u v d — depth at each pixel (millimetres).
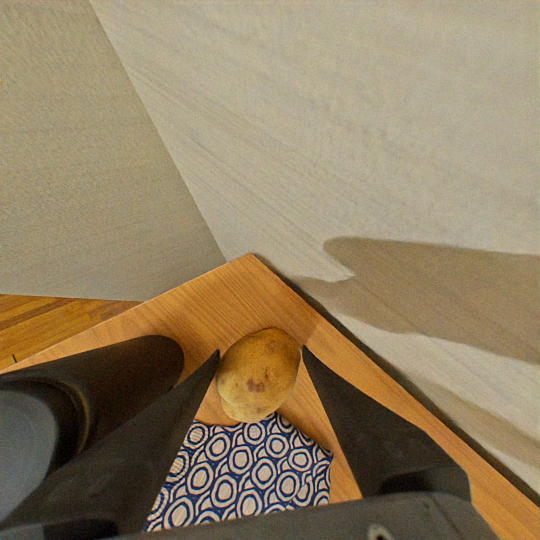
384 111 50
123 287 458
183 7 71
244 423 140
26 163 162
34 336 575
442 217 59
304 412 153
